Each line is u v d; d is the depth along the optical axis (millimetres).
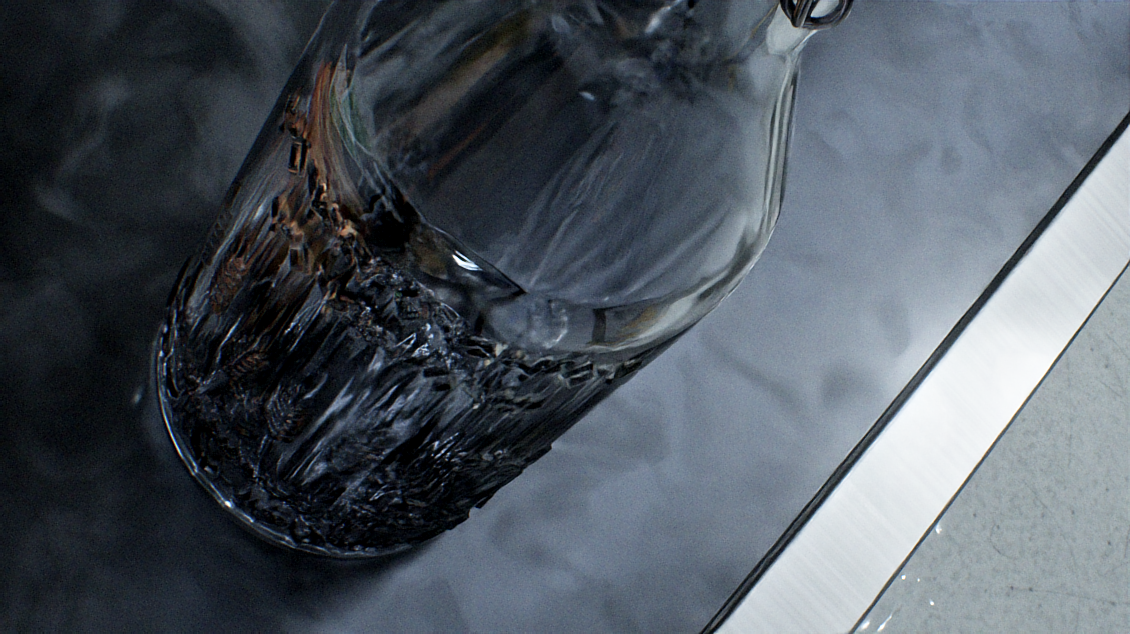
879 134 547
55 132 420
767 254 510
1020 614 1544
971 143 564
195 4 451
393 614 419
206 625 396
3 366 394
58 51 428
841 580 482
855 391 508
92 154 423
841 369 508
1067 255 567
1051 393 1653
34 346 399
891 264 531
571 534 449
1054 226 569
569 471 455
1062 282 561
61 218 413
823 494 494
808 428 495
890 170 544
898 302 527
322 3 470
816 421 497
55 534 386
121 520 395
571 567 446
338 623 412
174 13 447
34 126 418
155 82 438
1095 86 603
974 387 529
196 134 439
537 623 436
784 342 502
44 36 427
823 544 484
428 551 429
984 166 563
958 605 1516
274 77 455
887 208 538
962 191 555
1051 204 572
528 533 444
